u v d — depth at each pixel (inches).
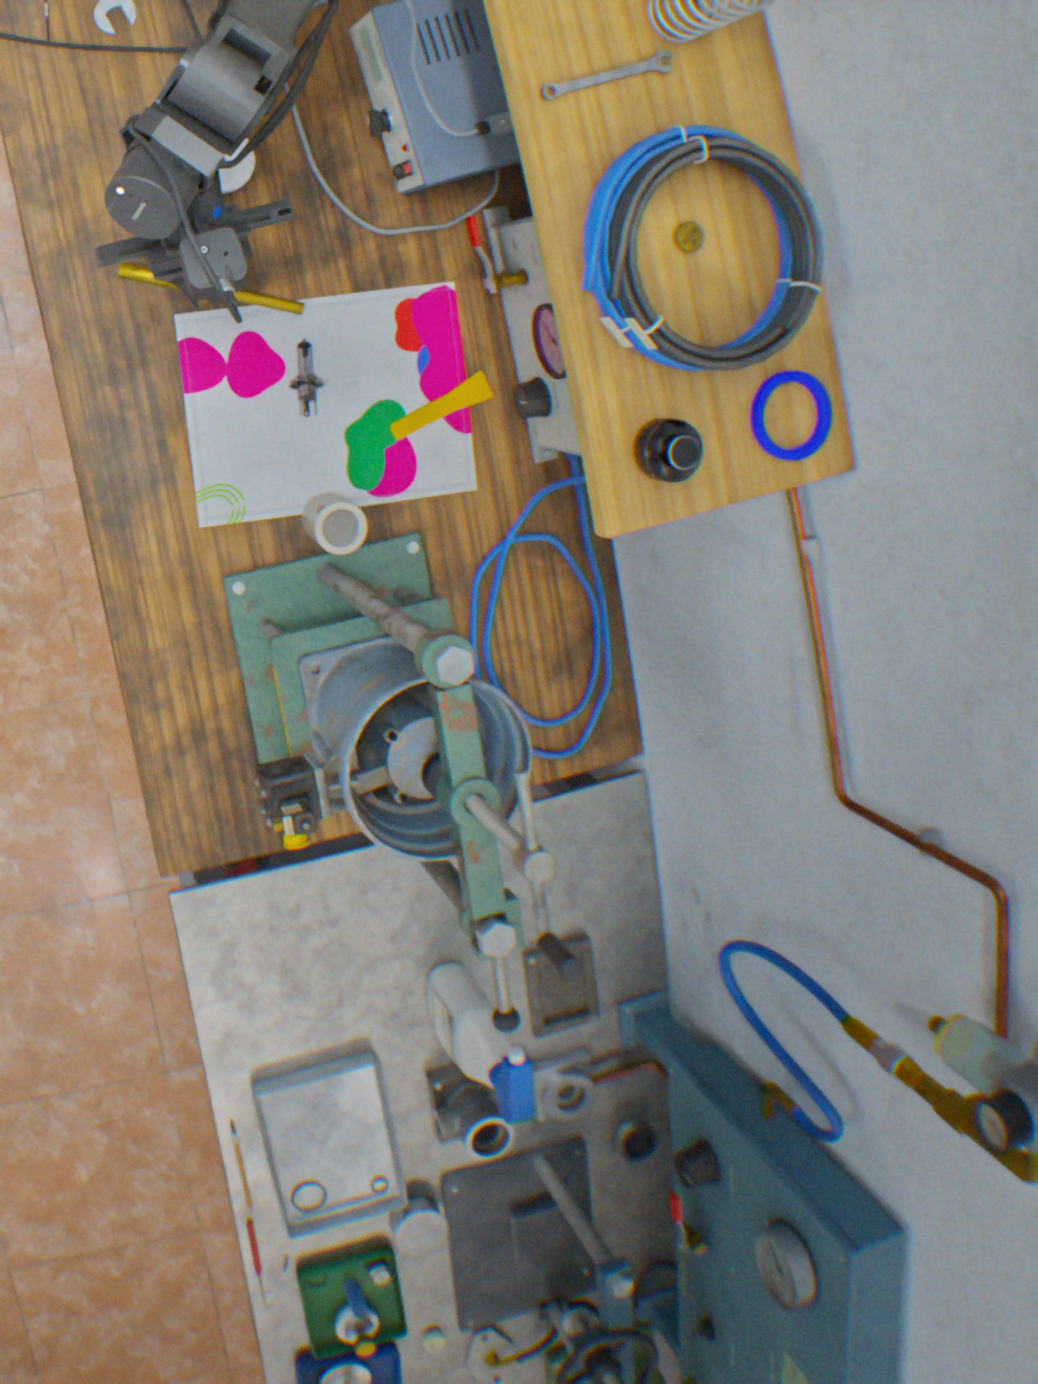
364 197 56.50
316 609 55.95
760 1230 40.55
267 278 56.48
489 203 56.50
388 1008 56.33
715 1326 46.61
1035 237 27.26
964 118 29.03
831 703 39.15
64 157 56.51
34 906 90.15
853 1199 38.22
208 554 56.43
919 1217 35.32
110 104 56.52
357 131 56.51
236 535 56.43
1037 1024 29.44
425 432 56.39
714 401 36.78
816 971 42.51
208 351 56.41
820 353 36.78
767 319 36.13
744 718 46.51
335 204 56.50
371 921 56.35
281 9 37.16
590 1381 49.53
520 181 56.50
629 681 56.40
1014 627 30.10
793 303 35.11
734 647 46.60
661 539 51.54
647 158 35.93
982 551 31.20
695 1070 49.49
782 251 36.56
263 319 56.41
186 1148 90.06
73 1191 90.04
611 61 36.82
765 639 44.14
